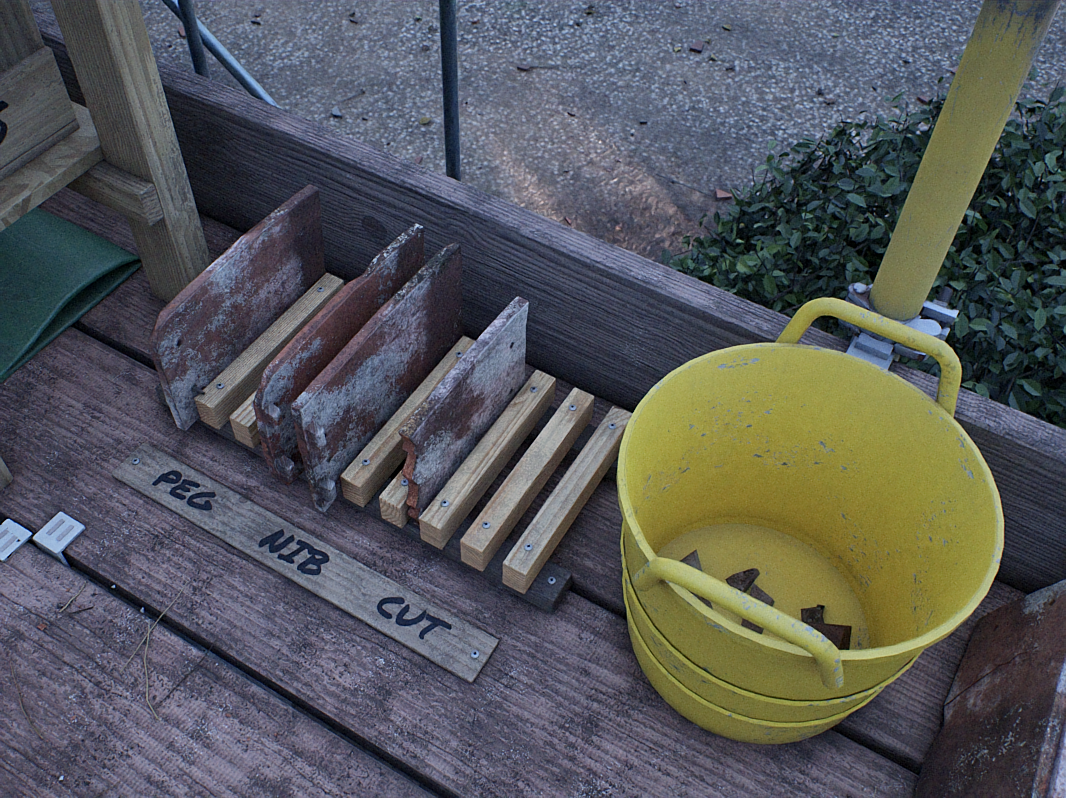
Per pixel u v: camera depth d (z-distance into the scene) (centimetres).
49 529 103.9
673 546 105.0
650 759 91.5
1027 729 80.5
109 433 112.3
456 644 97.2
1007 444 92.8
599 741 92.4
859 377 90.6
